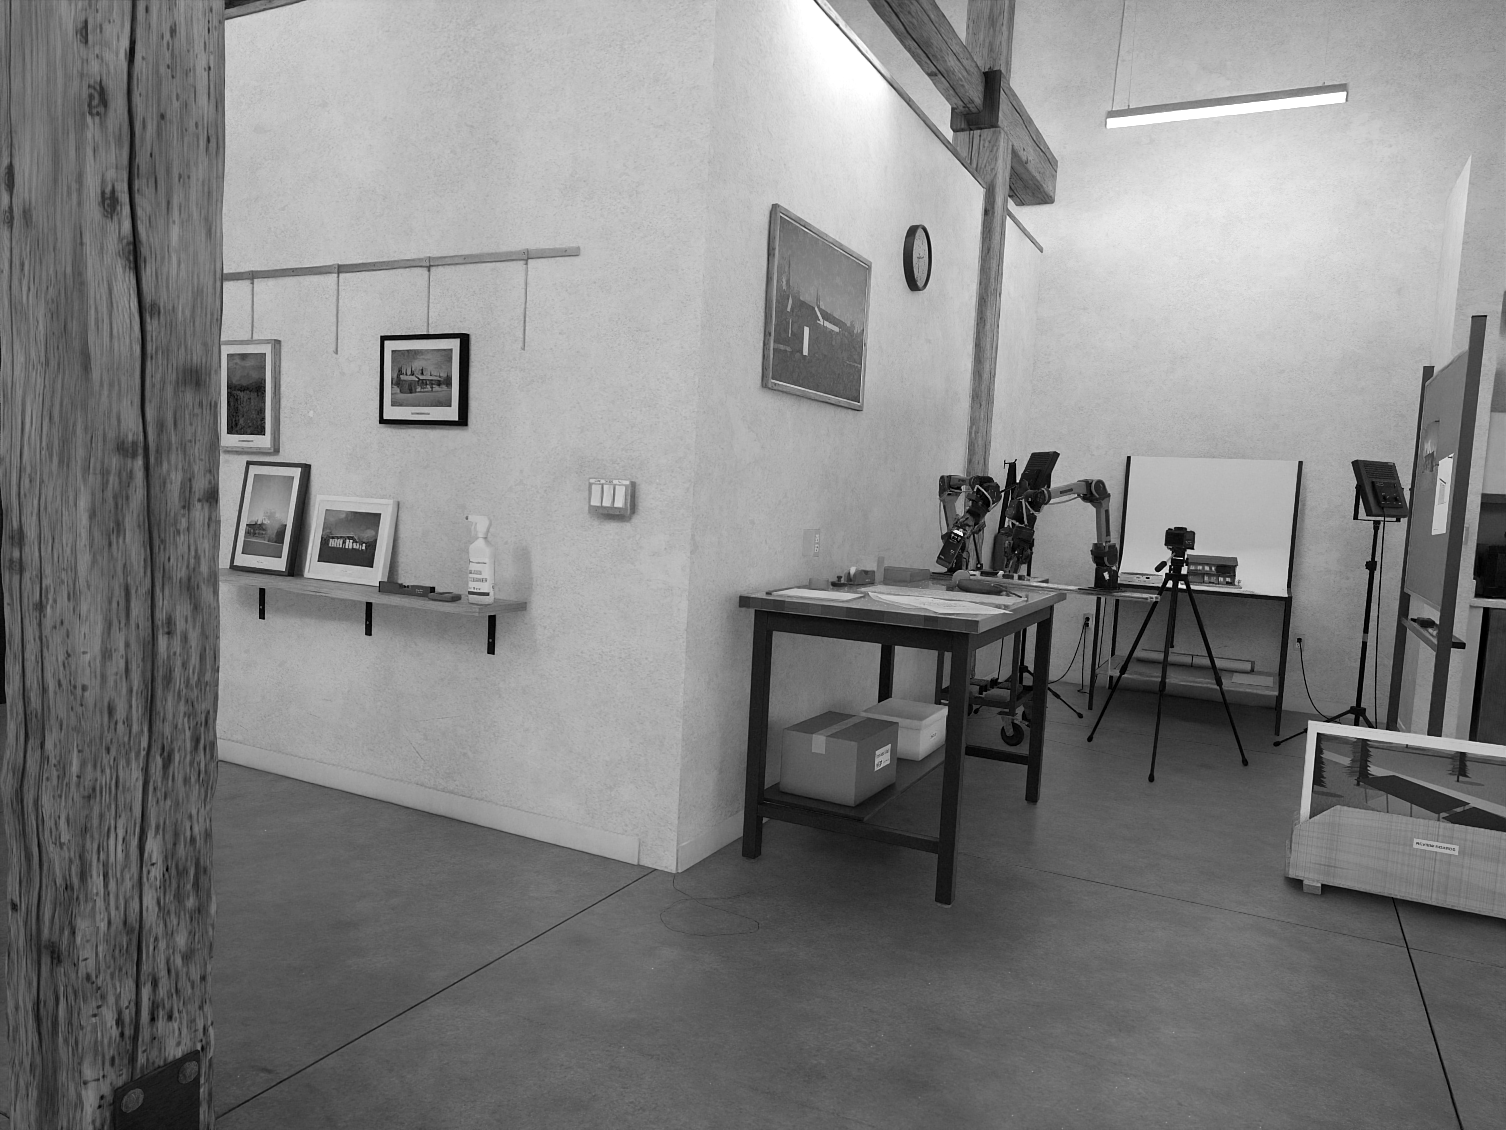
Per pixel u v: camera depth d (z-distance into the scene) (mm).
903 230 4711
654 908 3037
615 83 3278
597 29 3299
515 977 2575
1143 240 6921
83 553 1549
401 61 3688
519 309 3498
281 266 4025
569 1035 2319
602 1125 2000
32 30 1538
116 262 1550
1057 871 3514
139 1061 1688
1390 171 6261
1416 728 5578
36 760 1638
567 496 3444
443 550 3710
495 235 3530
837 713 3814
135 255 1582
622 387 3322
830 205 3967
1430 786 3351
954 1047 2351
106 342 1546
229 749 4295
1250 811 4341
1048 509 7295
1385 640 6393
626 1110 2052
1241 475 6664
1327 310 6449
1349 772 3455
